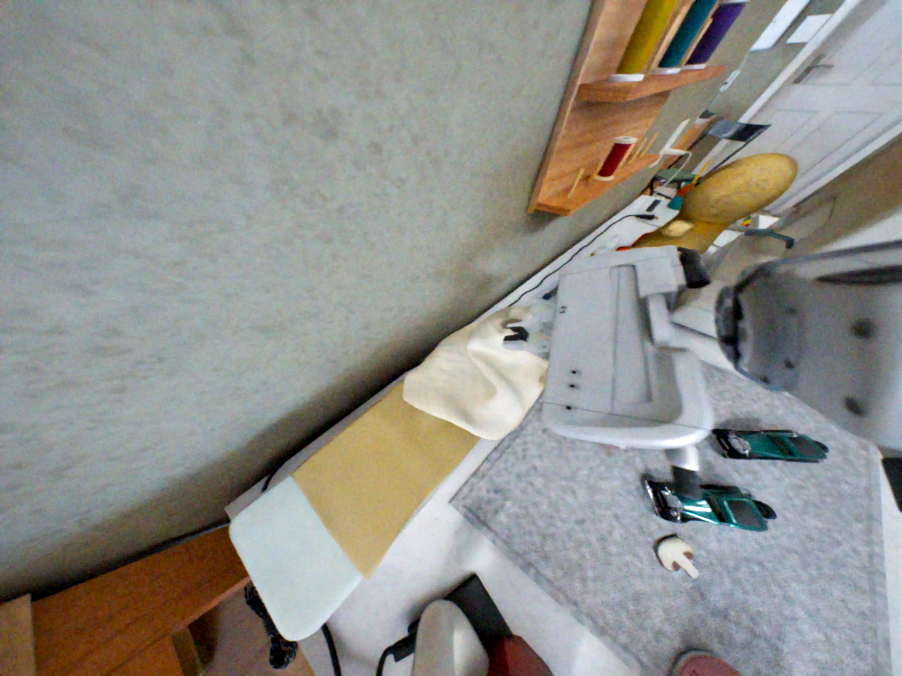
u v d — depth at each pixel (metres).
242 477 0.292
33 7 0.059
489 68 0.150
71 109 0.070
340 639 0.219
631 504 0.274
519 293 0.530
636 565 0.241
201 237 0.111
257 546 0.183
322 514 0.191
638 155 0.428
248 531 0.189
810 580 0.231
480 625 0.217
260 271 0.139
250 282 0.140
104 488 0.168
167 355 0.136
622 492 0.282
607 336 0.148
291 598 0.164
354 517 0.191
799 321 0.089
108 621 0.190
